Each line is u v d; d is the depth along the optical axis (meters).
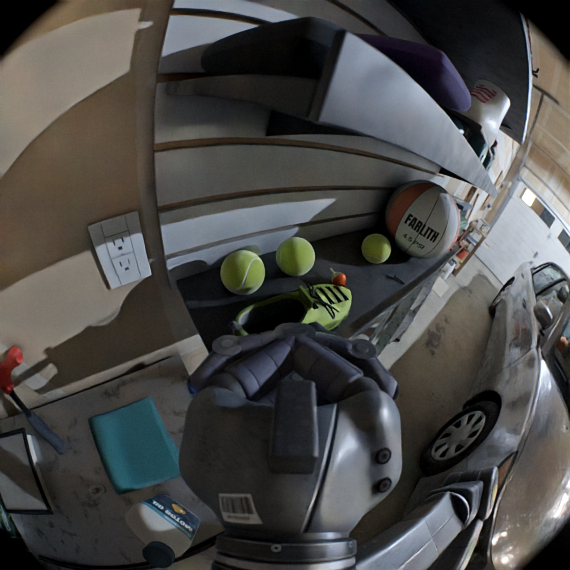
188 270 0.344
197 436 0.081
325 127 0.176
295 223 0.414
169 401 0.435
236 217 0.326
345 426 0.080
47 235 0.165
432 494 0.169
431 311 2.122
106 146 0.156
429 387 1.501
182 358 0.564
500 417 0.658
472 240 2.913
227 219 0.318
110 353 0.375
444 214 0.401
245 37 0.066
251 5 0.092
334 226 0.498
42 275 0.186
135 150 0.182
